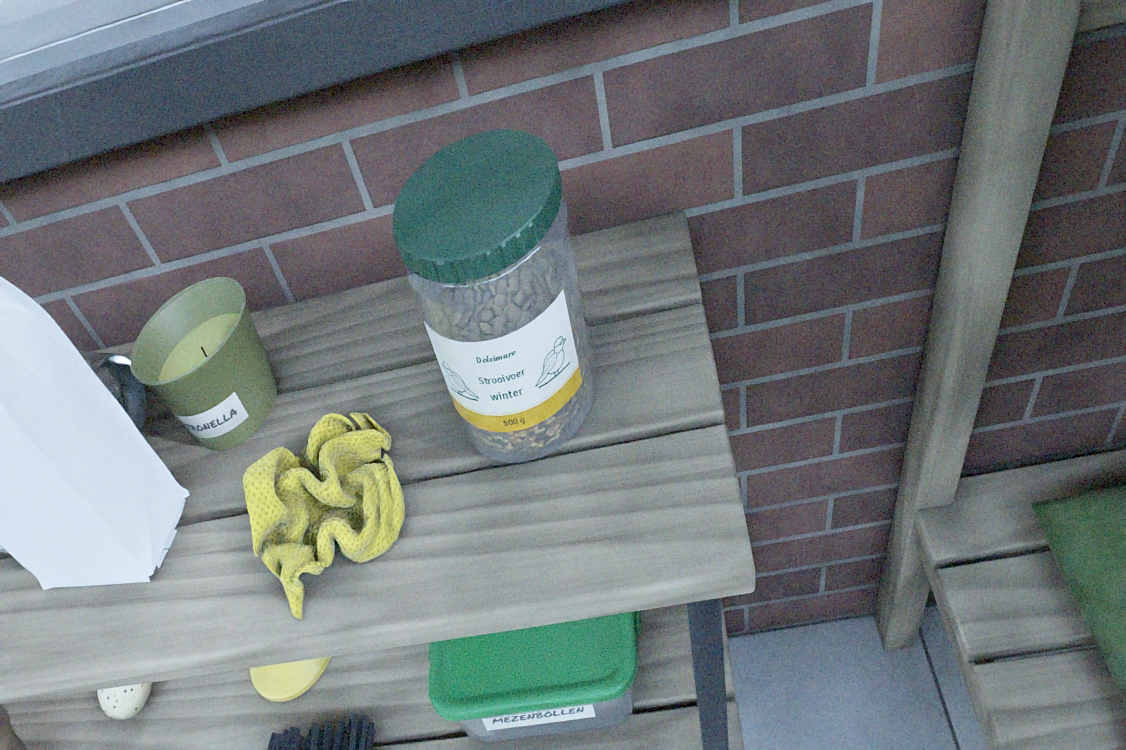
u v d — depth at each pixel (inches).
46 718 33.71
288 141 22.34
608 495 17.37
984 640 27.02
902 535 32.86
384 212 23.95
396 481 18.05
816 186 23.55
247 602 17.94
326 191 23.43
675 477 17.23
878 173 23.28
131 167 22.78
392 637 16.77
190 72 19.32
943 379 26.16
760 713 37.99
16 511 17.36
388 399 21.19
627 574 15.99
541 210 15.06
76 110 19.90
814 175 23.31
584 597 15.92
